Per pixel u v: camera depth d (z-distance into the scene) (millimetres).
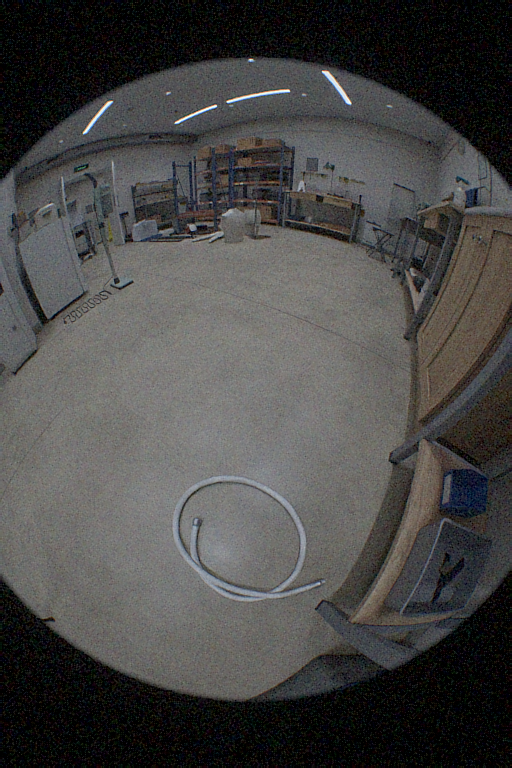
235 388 695
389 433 579
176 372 736
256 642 175
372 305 1153
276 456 545
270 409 644
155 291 1204
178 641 148
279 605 267
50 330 1007
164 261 1675
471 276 299
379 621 108
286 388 699
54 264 883
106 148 1097
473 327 300
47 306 1009
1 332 495
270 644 168
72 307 1208
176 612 229
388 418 617
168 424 598
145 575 293
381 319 1044
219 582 297
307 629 199
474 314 297
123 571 283
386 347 871
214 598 278
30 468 394
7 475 315
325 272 1473
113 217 2506
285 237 2402
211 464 525
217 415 626
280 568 342
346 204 2147
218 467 520
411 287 1085
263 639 183
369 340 897
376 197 2058
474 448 358
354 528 397
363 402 663
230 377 725
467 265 325
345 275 1481
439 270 570
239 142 2010
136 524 389
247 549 378
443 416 321
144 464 507
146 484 469
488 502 197
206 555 361
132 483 465
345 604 242
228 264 1502
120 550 326
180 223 2866
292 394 683
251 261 1557
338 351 831
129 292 1237
